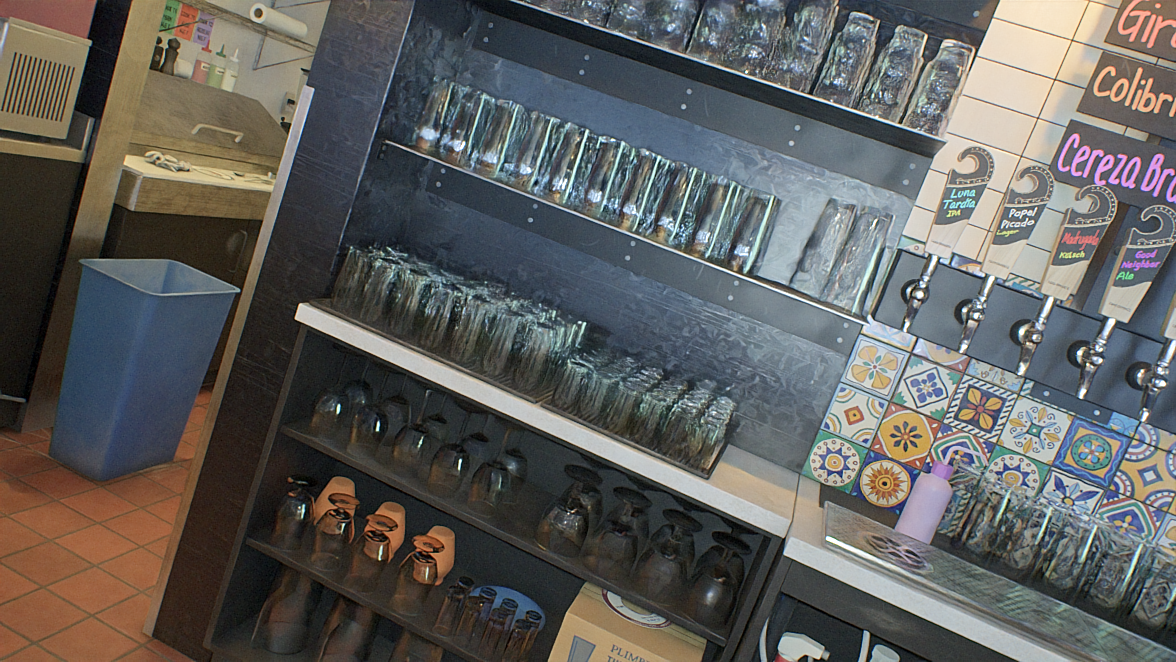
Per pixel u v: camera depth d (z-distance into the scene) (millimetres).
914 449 1791
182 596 1995
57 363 2727
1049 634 1363
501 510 1817
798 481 1818
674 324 1917
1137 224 1573
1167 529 1676
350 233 1846
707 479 1578
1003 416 1742
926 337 1646
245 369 1908
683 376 1919
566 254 1973
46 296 2619
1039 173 1503
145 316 2472
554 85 1954
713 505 1560
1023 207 1514
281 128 3885
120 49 2503
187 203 2918
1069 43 1665
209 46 3778
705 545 1921
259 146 3560
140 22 2531
